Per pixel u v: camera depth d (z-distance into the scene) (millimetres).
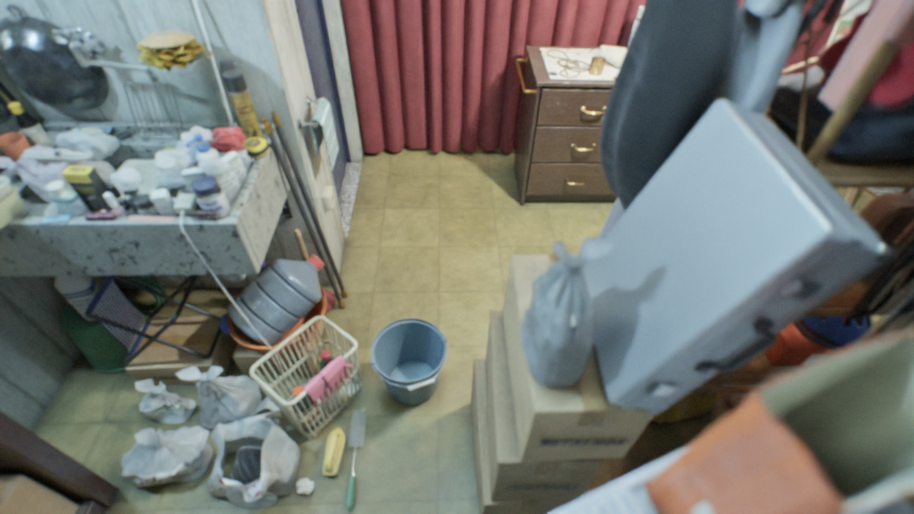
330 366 1500
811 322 1447
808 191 607
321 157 1894
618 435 982
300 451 1633
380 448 1651
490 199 2630
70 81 1343
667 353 746
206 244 1254
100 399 1736
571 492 1226
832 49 862
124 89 1421
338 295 2000
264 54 1381
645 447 1689
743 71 838
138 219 1196
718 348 725
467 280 2208
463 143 2887
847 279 612
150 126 1503
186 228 1210
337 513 1503
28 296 1633
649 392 798
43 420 1674
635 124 911
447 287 2173
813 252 572
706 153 767
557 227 2489
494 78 2557
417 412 1748
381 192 2637
